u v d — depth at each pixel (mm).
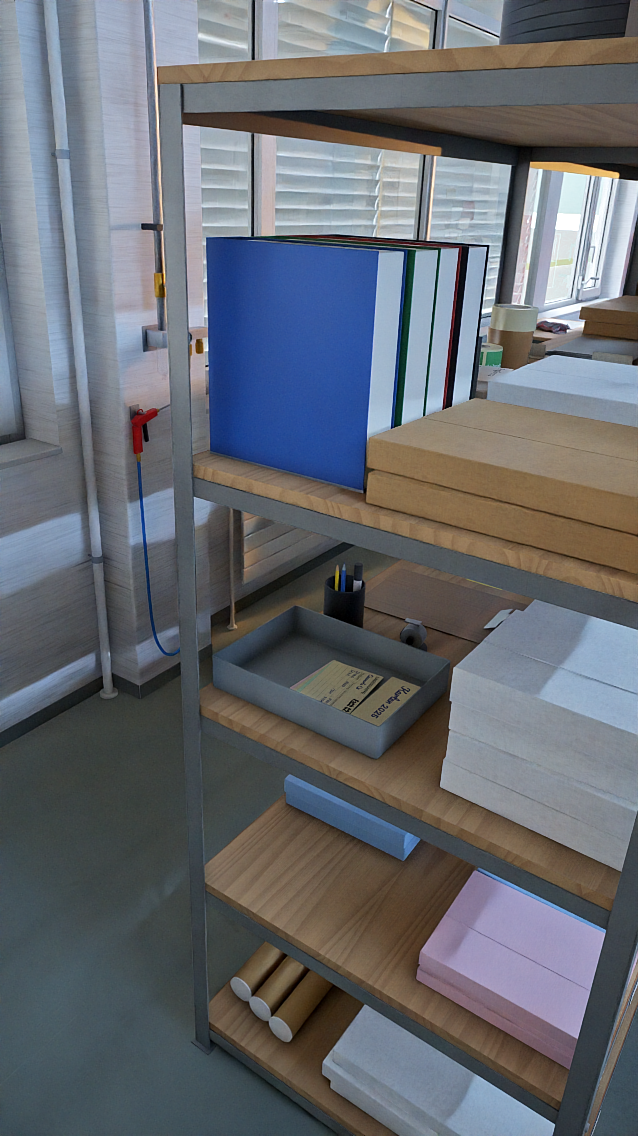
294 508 1142
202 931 1647
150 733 2834
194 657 1372
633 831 995
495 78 807
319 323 1086
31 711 2805
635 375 1412
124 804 2504
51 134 2282
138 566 2820
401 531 1053
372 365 1073
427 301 1134
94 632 2955
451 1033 1325
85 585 2855
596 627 1303
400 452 1061
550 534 964
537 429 1150
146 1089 1717
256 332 1151
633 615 909
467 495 1014
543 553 967
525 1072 1270
